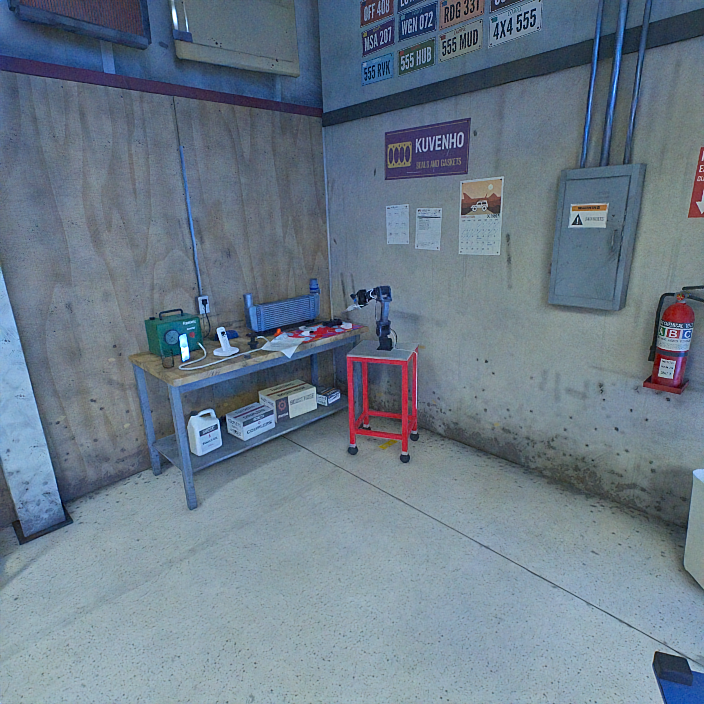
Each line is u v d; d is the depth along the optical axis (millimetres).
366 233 3579
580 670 1707
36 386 2608
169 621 1975
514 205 2676
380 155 3303
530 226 2637
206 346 3004
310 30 3518
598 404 2592
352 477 2991
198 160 2999
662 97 2073
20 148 2355
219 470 3131
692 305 2170
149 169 2802
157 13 2778
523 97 2503
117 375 2906
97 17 2397
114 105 2608
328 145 3657
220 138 3073
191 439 2843
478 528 2475
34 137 2386
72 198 2553
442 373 3354
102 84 2547
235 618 1977
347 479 2971
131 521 2637
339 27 3297
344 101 3423
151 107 2744
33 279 2500
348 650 1814
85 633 1934
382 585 2122
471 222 2900
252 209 3342
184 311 3132
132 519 2654
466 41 2651
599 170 2228
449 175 2936
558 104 2386
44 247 2507
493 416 3120
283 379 3854
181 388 2531
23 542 2483
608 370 2510
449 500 2721
